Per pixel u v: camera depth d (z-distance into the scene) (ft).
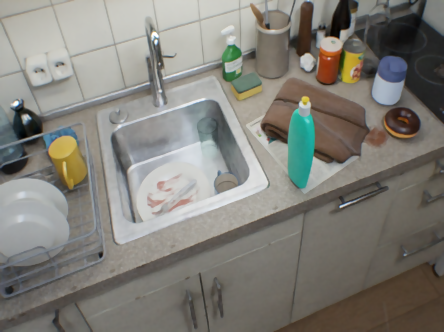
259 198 3.475
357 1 4.895
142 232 3.329
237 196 3.489
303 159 3.248
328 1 4.744
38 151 4.053
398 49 4.648
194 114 4.437
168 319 4.095
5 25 3.653
